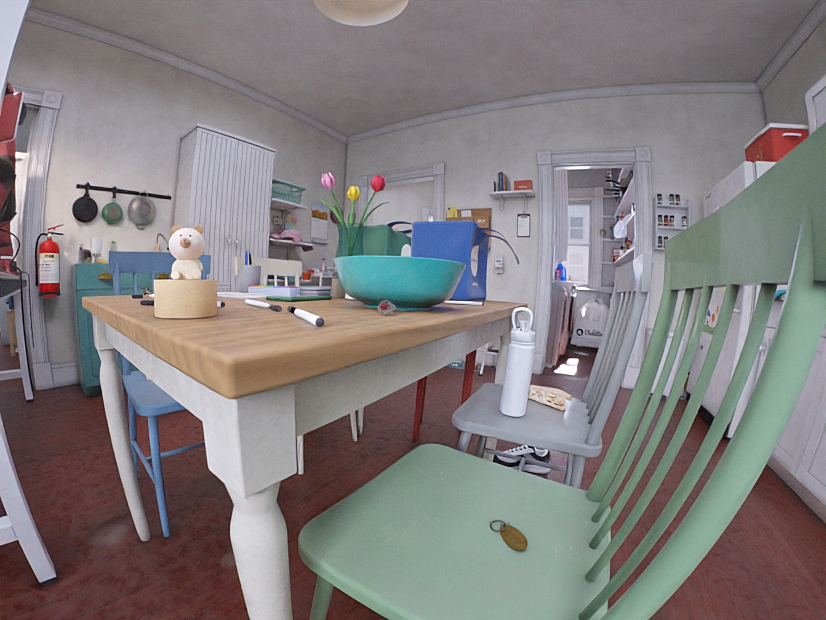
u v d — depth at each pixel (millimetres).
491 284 3036
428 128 3265
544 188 2590
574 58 1804
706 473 943
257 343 212
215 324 290
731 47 1048
